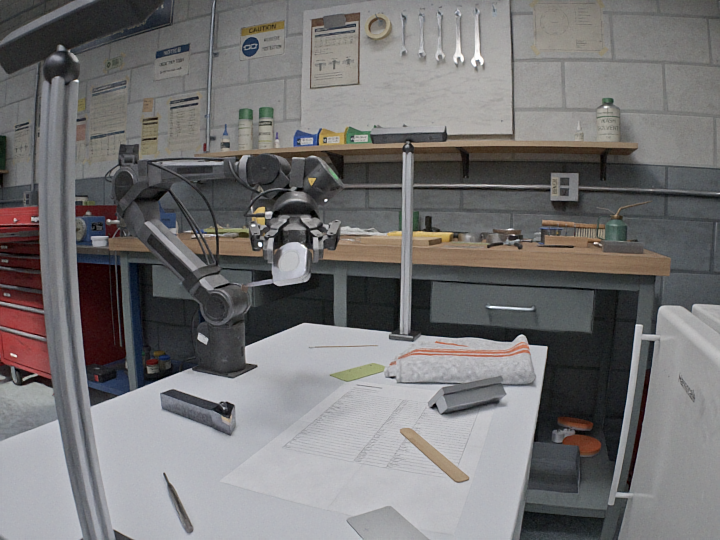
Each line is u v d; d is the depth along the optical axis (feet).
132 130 8.273
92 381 6.899
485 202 6.339
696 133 5.304
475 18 5.927
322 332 3.896
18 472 1.507
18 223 7.371
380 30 6.459
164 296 5.541
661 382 2.319
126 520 1.342
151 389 2.510
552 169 6.002
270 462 1.805
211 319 2.746
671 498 1.817
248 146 7.018
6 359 8.054
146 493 1.514
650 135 5.519
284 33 7.052
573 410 6.192
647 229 5.661
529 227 6.178
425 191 6.596
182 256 2.809
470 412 2.311
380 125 6.608
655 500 2.063
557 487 4.519
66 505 1.364
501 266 4.086
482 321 4.321
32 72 9.275
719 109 5.156
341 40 6.641
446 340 3.317
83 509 1.091
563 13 5.695
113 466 1.667
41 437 1.813
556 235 4.976
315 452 1.902
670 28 5.240
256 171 2.654
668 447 2.015
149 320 8.548
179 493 1.539
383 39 6.459
